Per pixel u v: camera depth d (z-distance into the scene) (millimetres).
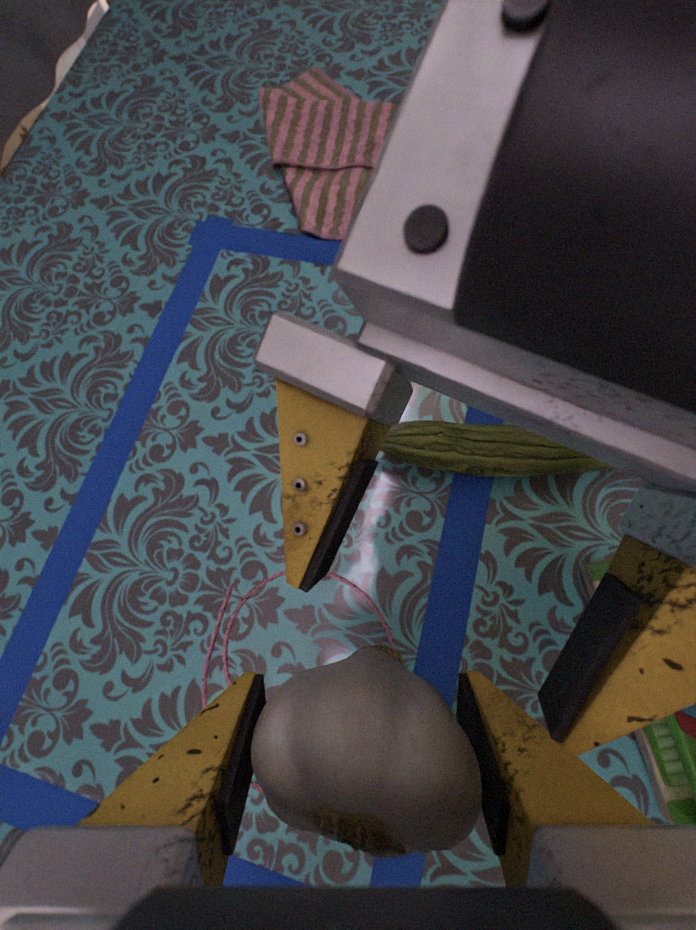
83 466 321
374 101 405
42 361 353
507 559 273
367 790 72
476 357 67
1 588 299
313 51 434
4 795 260
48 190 411
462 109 53
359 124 386
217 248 370
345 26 441
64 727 269
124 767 259
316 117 394
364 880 232
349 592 277
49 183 414
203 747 81
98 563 298
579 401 66
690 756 193
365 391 72
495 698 93
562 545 273
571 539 273
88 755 263
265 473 306
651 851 58
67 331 360
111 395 337
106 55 464
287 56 436
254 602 280
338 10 450
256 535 293
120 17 482
